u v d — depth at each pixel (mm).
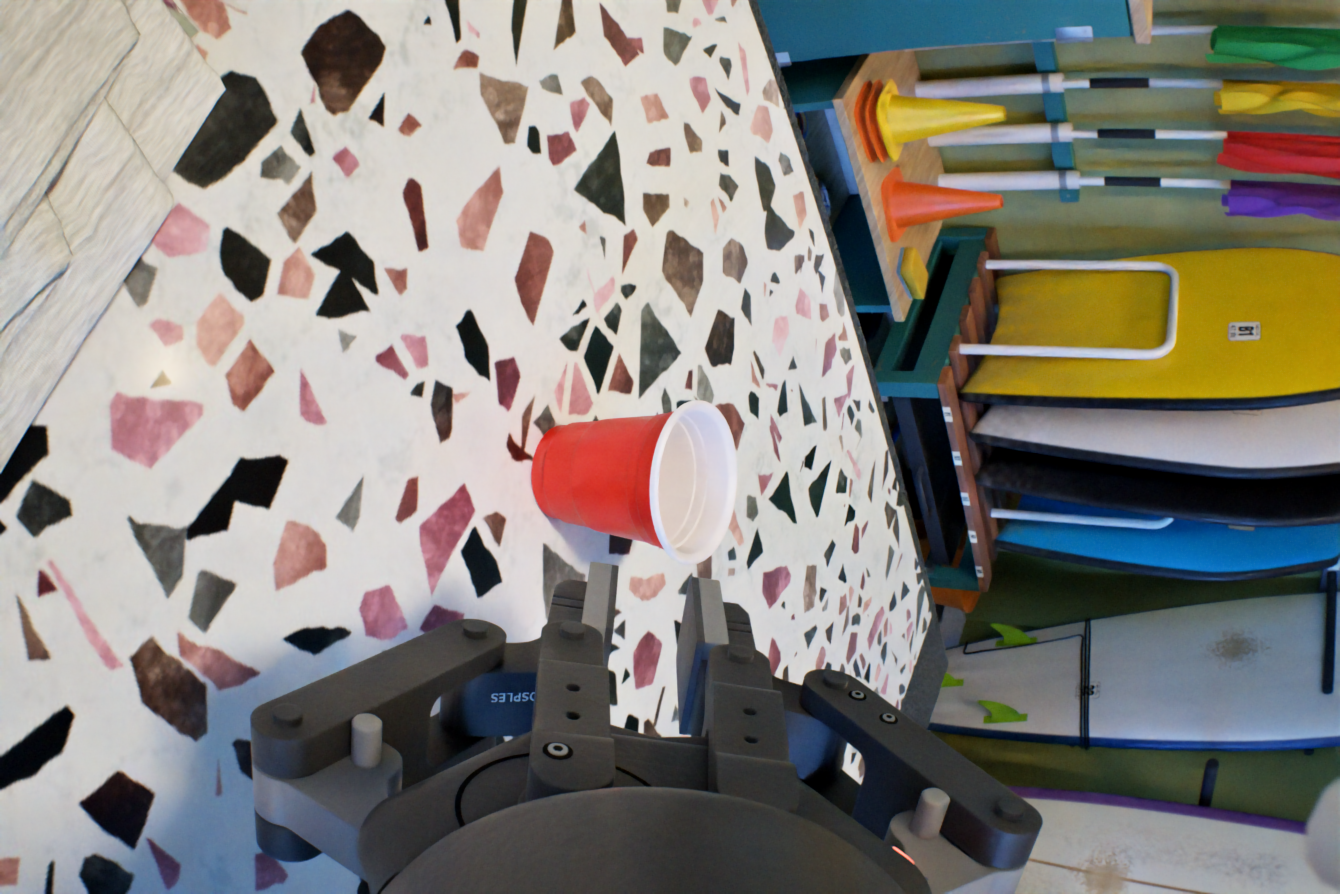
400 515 298
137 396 219
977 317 2282
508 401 337
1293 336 1779
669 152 412
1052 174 2155
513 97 328
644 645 416
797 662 548
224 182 235
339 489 277
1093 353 1976
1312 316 1791
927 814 157
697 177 432
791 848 101
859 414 604
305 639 268
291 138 252
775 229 498
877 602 651
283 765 144
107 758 212
